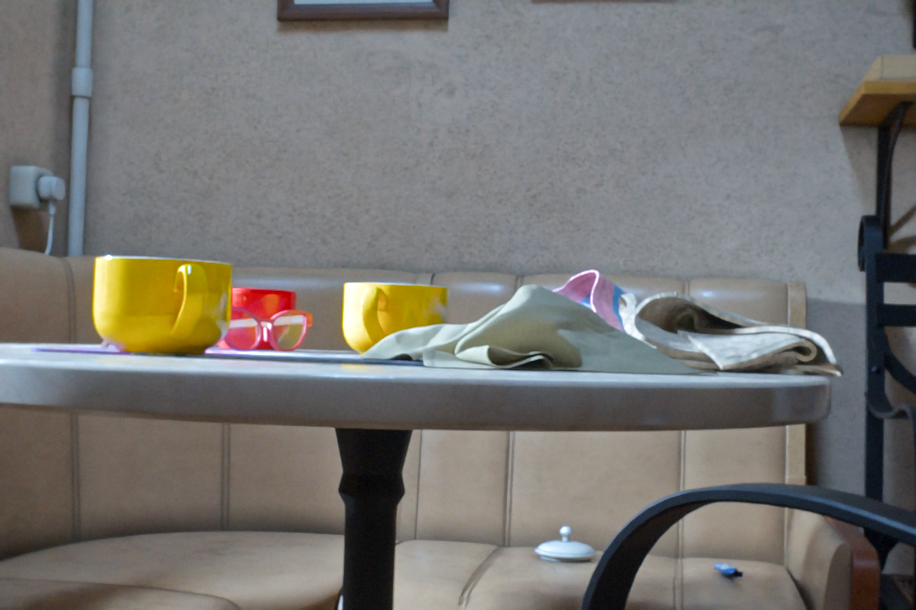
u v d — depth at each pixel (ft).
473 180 6.620
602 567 1.855
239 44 6.879
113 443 5.934
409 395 2.281
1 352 2.891
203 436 6.191
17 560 5.121
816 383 2.918
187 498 6.118
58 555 5.210
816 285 6.287
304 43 6.812
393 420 2.276
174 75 6.942
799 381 2.828
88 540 5.790
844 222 6.272
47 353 2.942
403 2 6.681
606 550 1.851
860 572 4.395
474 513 6.075
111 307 2.986
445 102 6.660
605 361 3.014
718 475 5.898
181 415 2.303
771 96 6.356
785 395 2.736
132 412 2.330
